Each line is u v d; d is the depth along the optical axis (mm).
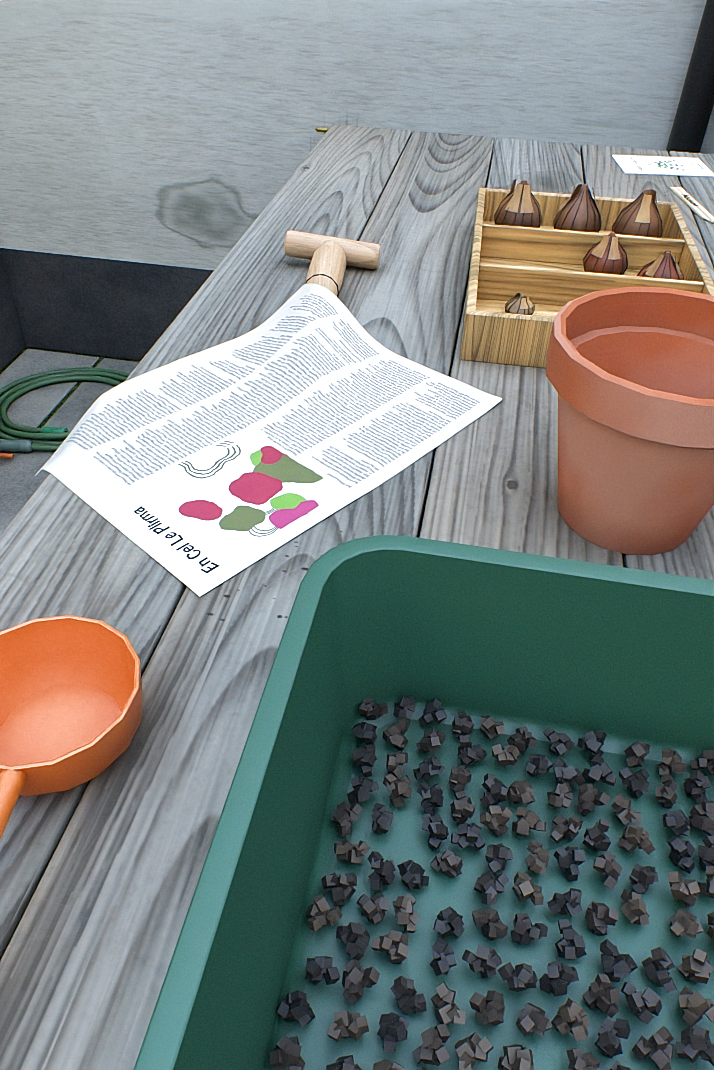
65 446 523
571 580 309
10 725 350
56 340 2321
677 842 303
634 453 394
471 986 273
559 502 474
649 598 307
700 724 337
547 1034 263
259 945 240
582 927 289
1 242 2148
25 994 271
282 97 1778
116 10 1728
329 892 297
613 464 407
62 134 1926
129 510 469
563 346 396
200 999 195
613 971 272
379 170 981
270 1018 255
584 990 273
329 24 1668
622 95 1651
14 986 273
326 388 568
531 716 352
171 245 2059
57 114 1897
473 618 328
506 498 488
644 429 374
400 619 335
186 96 1815
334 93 1752
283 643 277
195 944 200
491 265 667
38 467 1905
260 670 381
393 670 351
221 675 378
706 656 317
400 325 662
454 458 518
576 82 1651
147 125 1874
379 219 850
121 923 290
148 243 2068
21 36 1799
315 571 305
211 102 1813
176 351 618
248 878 227
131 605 411
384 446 526
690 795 331
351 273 740
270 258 762
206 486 487
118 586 421
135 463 504
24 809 323
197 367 598
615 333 457
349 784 331
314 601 292
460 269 754
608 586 308
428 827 308
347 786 330
